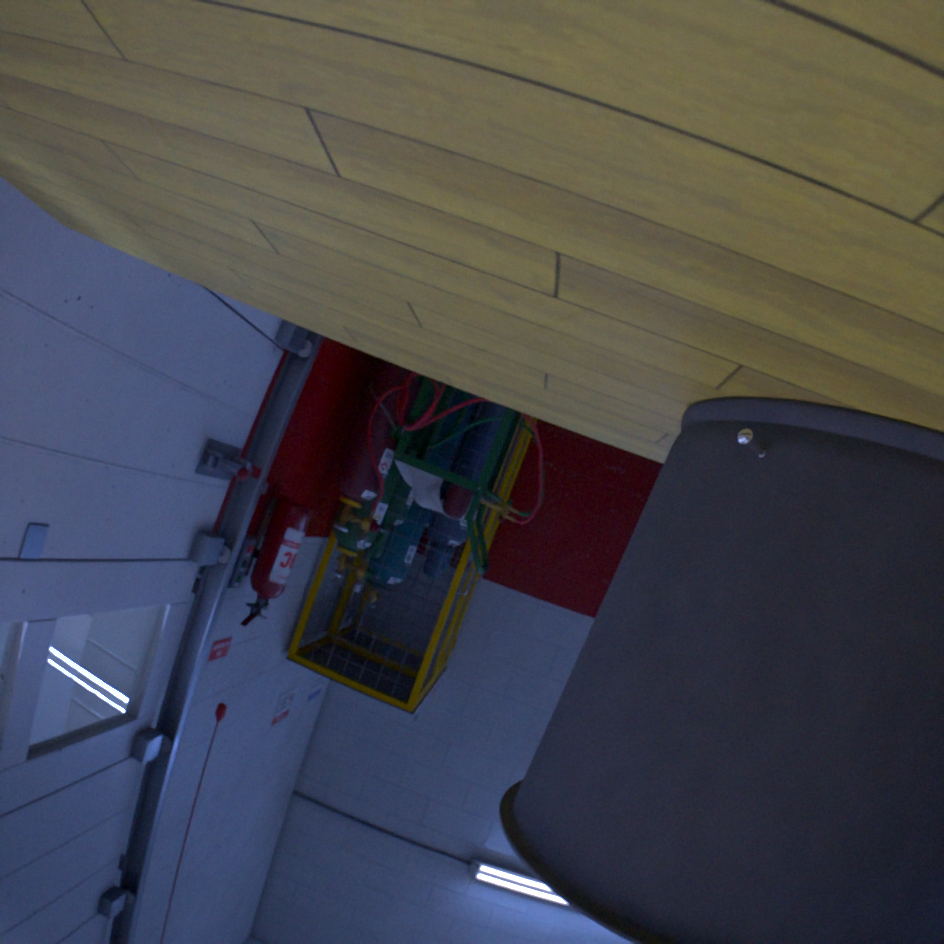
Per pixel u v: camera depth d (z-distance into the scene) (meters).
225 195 0.353
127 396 1.159
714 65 0.144
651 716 0.300
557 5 0.143
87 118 0.307
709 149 0.175
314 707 3.579
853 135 0.148
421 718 3.780
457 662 3.888
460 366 0.565
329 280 0.450
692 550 0.338
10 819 0.892
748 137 0.165
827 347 0.268
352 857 3.487
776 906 0.235
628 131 0.181
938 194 0.155
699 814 0.263
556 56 0.160
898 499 0.300
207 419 1.506
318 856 3.465
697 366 0.349
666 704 0.299
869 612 0.282
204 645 1.635
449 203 0.265
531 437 4.267
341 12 0.167
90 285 0.963
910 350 0.242
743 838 0.252
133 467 1.238
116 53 0.225
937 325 0.216
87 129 0.324
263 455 1.804
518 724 3.815
